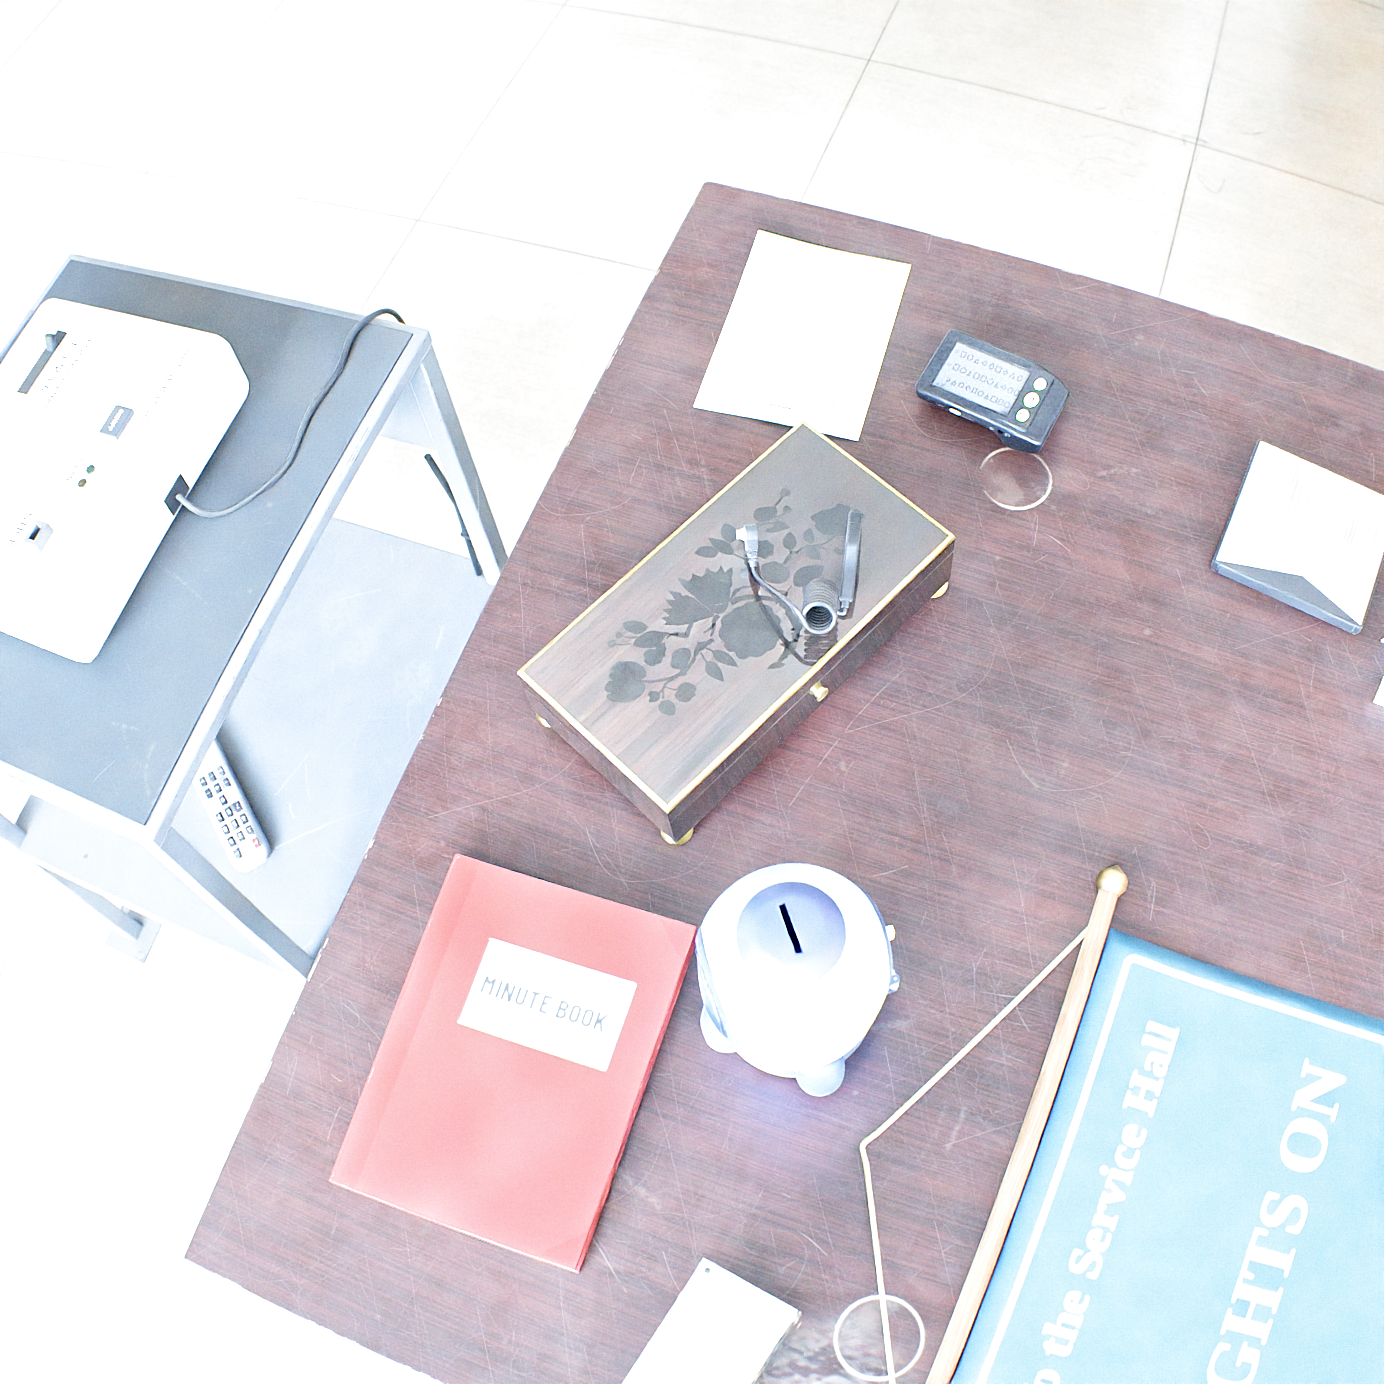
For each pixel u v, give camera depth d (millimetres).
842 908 951
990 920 1131
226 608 1248
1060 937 1120
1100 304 1370
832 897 954
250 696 1717
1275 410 1304
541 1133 1072
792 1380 996
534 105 2598
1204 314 1357
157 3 2891
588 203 2475
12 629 1215
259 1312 1751
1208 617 1222
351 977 1156
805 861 1165
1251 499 1248
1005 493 1289
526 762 1222
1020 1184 1026
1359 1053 1052
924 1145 1063
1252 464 1263
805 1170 1063
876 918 977
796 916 936
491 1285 1044
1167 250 2336
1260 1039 1067
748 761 1164
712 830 1183
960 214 2398
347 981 1155
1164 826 1149
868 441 1324
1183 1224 1014
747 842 1176
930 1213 1040
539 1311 1033
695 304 1407
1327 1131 1029
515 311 2385
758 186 2459
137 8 2893
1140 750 1178
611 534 1306
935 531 1185
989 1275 1001
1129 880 1133
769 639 1157
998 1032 1093
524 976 1125
